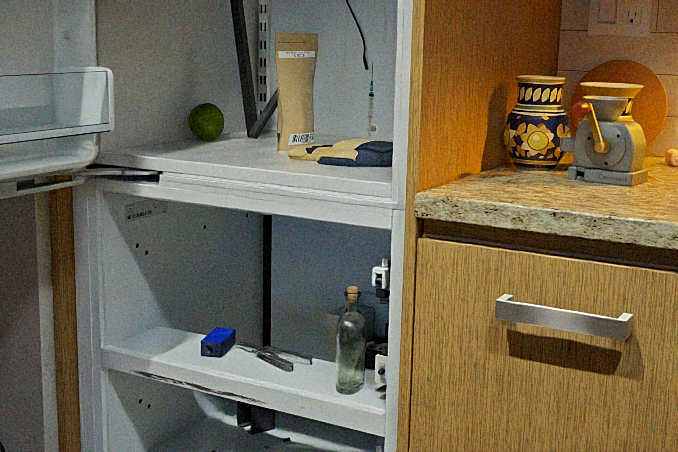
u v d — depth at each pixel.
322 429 2.095
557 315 1.295
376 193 1.498
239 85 2.107
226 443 2.015
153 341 1.857
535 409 1.372
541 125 1.600
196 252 2.040
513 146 1.628
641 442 1.305
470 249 1.380
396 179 1.477
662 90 1.805
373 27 2.009
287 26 2.108
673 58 1.806
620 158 1.495
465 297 1.396
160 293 1.952
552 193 1.415
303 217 1.556
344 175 1.550
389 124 2.028
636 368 1.291
